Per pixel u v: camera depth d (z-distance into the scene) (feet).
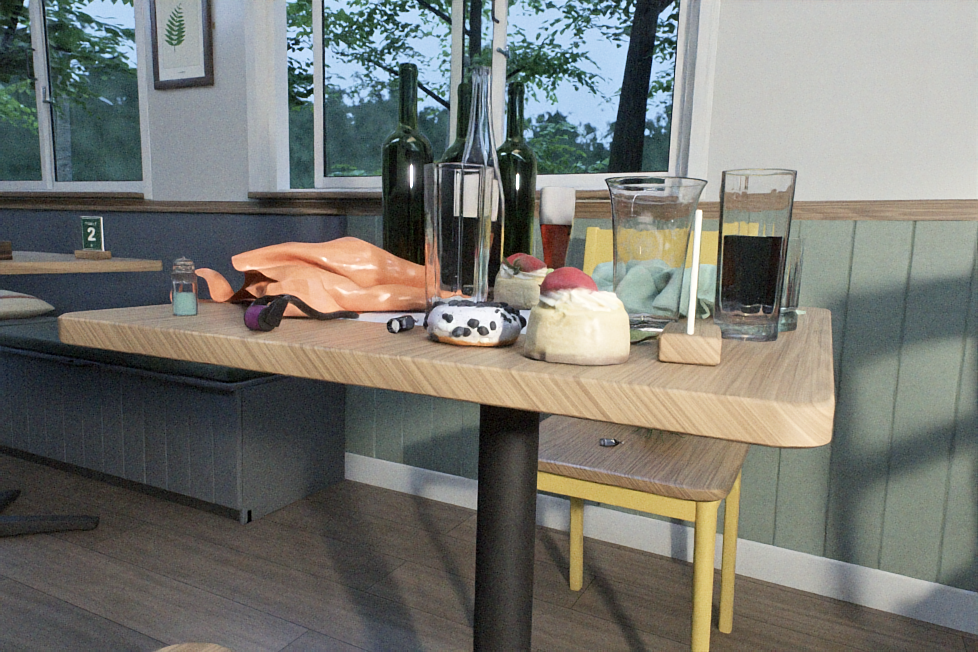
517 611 2.821
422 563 5.815
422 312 2.603
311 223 7.459
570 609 5.166
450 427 7.039
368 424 7.544
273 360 1.832
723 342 2.042
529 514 2.793
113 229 9.014
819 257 5.283
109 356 6.988
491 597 2.812
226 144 8.131
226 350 1.903
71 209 9.344
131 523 6.486
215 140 8.208
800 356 1.824
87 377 7.281
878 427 5.219
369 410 7.517
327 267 2.560
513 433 2.708
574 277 1.628
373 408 7.488
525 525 2.785
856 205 5.130
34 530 6.187
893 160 5.015
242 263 2.508
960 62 4.785
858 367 5.238
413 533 6.392
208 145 8.271
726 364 1.669
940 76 4.842
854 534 5.374
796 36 5.224
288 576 5.547
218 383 6.272
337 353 1.735
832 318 5.284
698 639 3.714
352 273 2.575
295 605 5.123
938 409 5.031
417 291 2.555
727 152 5.528
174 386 6.653
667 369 1.579
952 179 4.867
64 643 4.633
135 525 6.444
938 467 5.069
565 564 5.871
